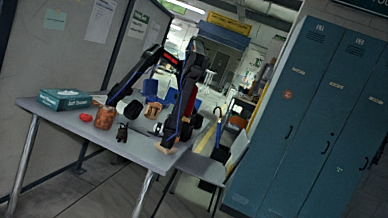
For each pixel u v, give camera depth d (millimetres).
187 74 1101
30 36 1118
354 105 1903
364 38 1839
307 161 2012
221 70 14716
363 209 2385
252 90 6867
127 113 1328
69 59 1412
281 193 2081
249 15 11303
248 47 11575
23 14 1044
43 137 1471
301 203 2056
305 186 2035
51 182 1756
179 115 1143
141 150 1069
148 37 2257
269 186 2103
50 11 1163
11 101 1162
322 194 2014
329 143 1936
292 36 2246
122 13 1721
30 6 1060
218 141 2516
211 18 11837
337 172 1973
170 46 12333
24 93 1213
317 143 1982
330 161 1976
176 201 2112
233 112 6595
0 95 1096
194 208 2114
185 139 1352
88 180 1934
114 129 1174
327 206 2016
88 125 1107
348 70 1883
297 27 2157
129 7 1749
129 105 1351
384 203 2341
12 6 974
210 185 2454
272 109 2026
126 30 1859
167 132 1137
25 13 1051
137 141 1143
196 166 1825
